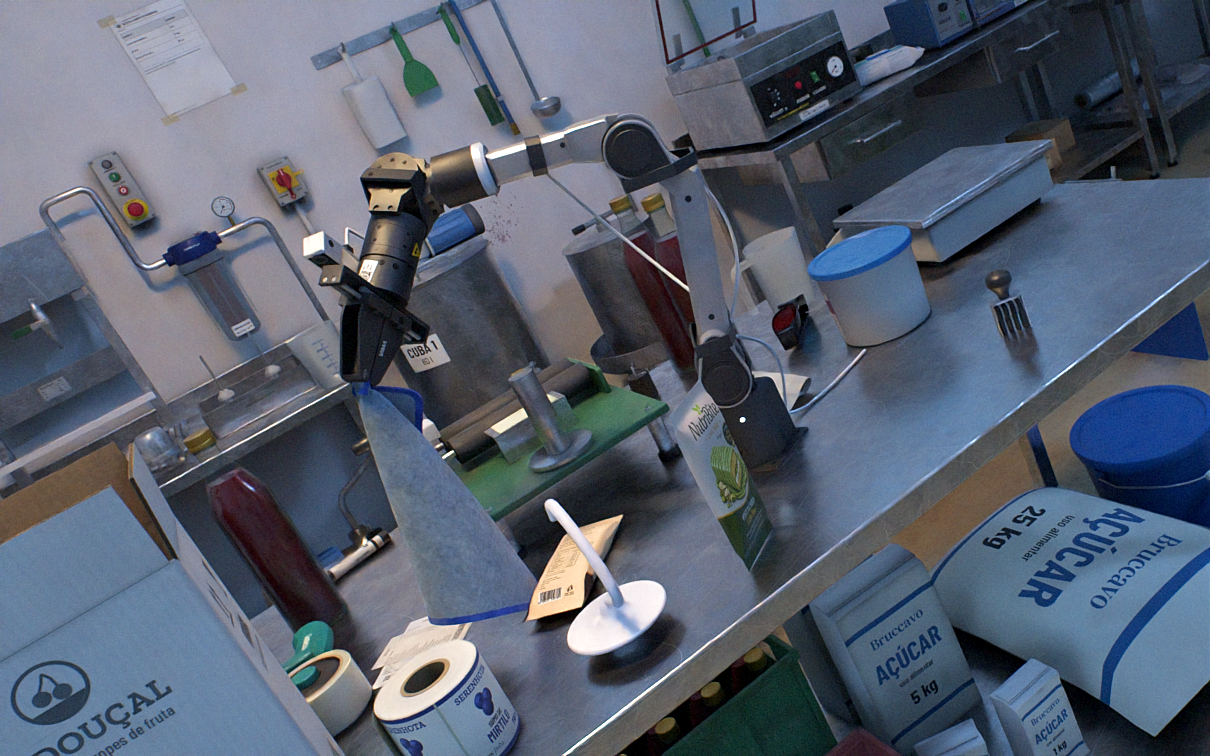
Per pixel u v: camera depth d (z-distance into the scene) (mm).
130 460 852
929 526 2653
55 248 2704
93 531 769
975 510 2636
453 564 1085
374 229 1095
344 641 1297
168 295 3103
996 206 1677
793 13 4092
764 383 1279
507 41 3533
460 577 1087
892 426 1230
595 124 1119
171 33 3030
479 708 933
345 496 3100
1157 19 5155
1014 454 2800
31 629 763
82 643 782
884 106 3503
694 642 993
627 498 1343
